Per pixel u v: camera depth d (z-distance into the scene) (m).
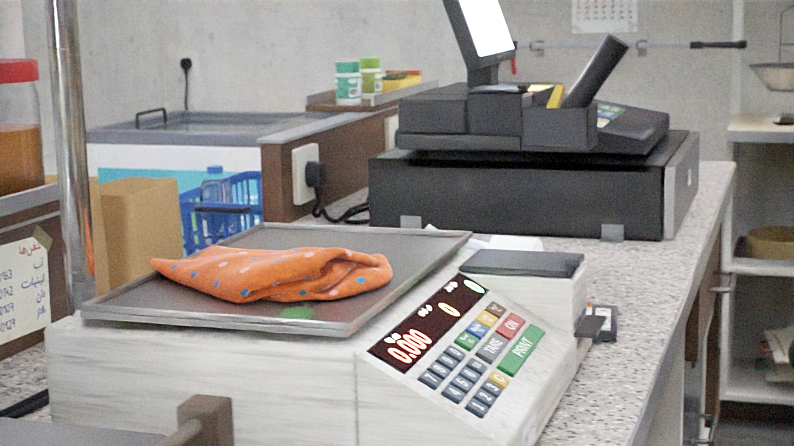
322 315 0.886
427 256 1.071
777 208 3.697
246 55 4.156
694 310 1.643
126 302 0.935
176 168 3.575
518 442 0.844
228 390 0.879
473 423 0.825
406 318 0.930
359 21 4.005
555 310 1.062
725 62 3.647
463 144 1.754
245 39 4.146
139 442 0.656
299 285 0.922
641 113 1.920
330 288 0.935
